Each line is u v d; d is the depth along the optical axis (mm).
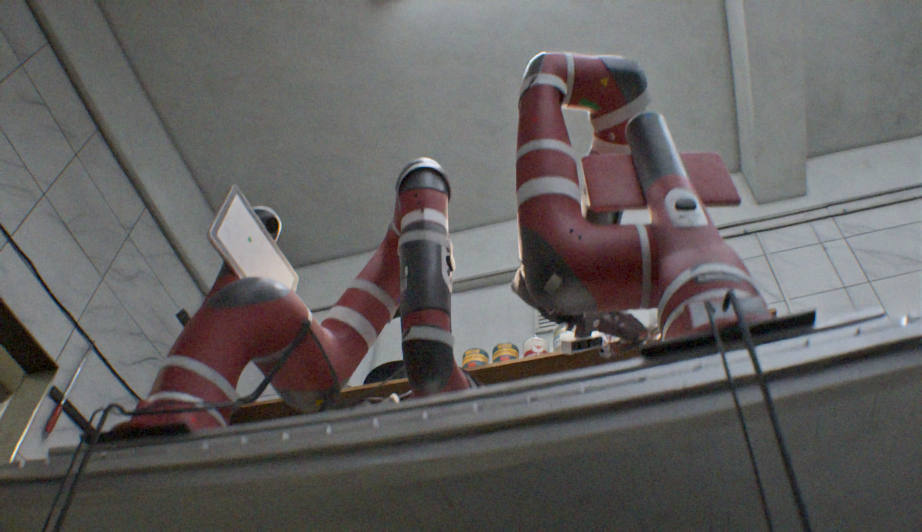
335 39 3069
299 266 3946
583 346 1306
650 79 3144
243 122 3354
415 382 1144
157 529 956
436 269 1224
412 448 761
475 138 3386
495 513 868
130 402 2806
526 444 721
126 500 846
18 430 2214
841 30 2908
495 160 3462
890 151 3208
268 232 1394
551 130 1167
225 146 3445
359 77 3191
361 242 3821
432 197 1317
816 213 3072
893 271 2667
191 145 3443
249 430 859
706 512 864
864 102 3135
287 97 3263
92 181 2827
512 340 3139
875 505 866
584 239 1056
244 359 1111
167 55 3116
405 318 1193
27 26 2512
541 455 731
